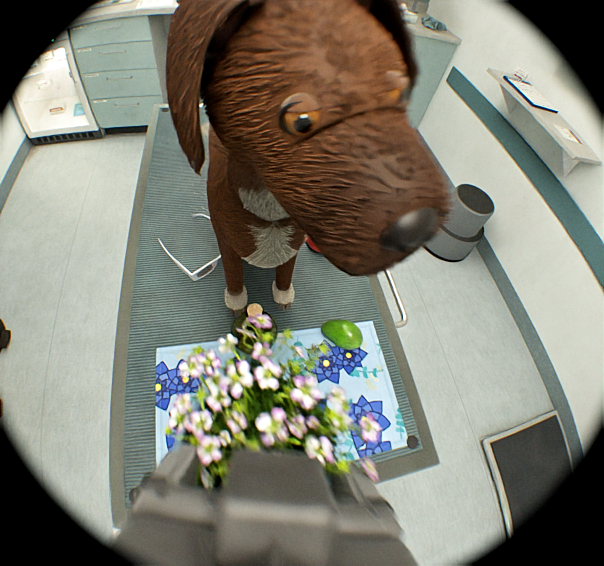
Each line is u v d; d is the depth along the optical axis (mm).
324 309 656
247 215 324
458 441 1334
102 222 1686
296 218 157
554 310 1485
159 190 768
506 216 1758
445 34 1860
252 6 126
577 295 1348
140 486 104
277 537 67
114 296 1464
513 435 1309
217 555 65
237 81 127
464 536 1105
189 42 117
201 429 163
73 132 1956
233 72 126
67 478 1015
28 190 1729
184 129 148
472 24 1739
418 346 1570
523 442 1295
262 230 338
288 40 114
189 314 605
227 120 142
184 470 126
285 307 645
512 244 1734
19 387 1154
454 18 1883
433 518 1143
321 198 127
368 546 81
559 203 1391
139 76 1746
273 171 144
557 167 1387
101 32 1451
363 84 119
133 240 681
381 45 121
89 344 1320
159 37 1791
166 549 68
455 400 1440
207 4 112
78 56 1523
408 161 119
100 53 1542
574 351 1369
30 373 1198
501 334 1685
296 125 120
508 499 1145
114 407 495
